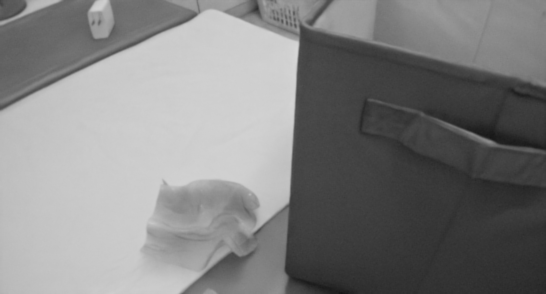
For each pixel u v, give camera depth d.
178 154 0.618
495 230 0.291
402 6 0.487
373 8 0.479
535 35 0.437
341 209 0.346
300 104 0.297
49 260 0.475
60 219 0.525
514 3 0.428
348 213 0.346
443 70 0.236
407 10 0.487
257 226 0.514
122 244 0.495
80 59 0.871
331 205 0.347
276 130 0.654
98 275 0.460
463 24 0.467
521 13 0.431
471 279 0.334
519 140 0.242
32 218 0.526
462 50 0.485
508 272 0.310
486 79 0.229
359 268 0.388
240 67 0.804
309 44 0.264
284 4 2.502
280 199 0.546
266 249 0.489
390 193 0.315
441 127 0.250
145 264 0.472
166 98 0.732
